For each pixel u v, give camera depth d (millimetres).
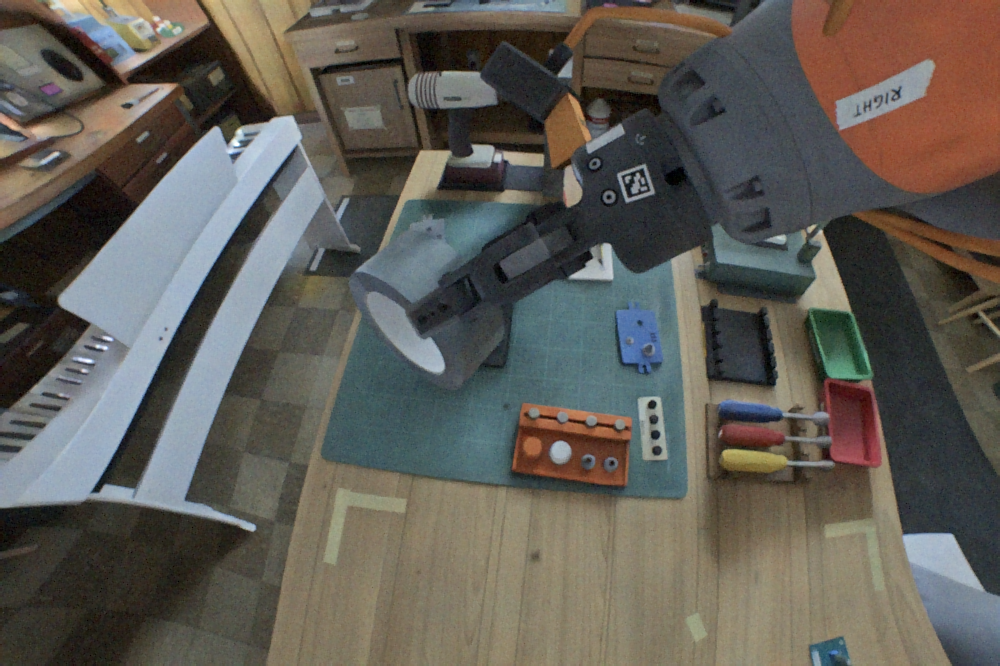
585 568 467
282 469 1394
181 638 1083
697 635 420
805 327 623
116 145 1242
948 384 1523
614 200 173
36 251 1475
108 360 765
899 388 1518
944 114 104
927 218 196
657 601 444
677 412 558
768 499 498
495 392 575
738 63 130
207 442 1432
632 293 654
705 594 445
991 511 1250
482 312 188
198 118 1919
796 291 648
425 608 443
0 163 1109
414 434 546
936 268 1891
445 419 556
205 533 1260
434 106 635
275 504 1330
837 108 115
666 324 626
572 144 192
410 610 441
